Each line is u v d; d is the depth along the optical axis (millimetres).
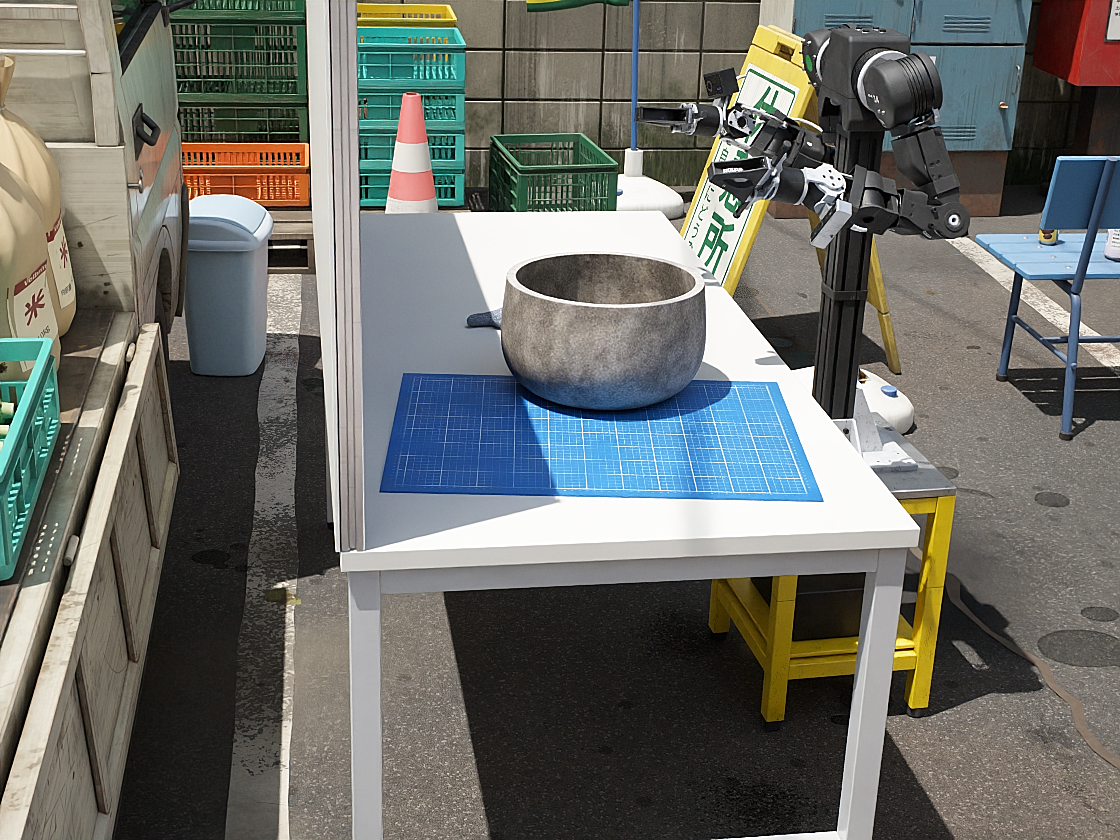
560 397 2462
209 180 6024
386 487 2213
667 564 2129
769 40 4702
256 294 4560
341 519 2021
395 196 4954
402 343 2760
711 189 4838
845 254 2867
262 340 4700
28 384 2306
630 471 2289
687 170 6816
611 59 6598
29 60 2960
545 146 6694
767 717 3005
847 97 2717
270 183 6013
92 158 2987
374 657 2112
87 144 2998
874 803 2327
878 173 2813
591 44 6564
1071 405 4358
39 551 2179
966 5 6155
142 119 3290
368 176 5765
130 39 3494
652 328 2408
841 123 2817
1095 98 6570
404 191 4936
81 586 2139
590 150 6162
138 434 2764
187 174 5665
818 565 2165
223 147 5997
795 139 3010
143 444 2773
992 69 6263
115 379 2786
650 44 6598
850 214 2535
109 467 2491
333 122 1837
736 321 2925
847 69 2711
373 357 2692
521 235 3400
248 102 5977
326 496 3728
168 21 3948
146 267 3302
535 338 2437
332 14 1793
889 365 4824
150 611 2671
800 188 2563
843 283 2887
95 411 2637
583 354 2407
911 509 2904
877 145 2794
